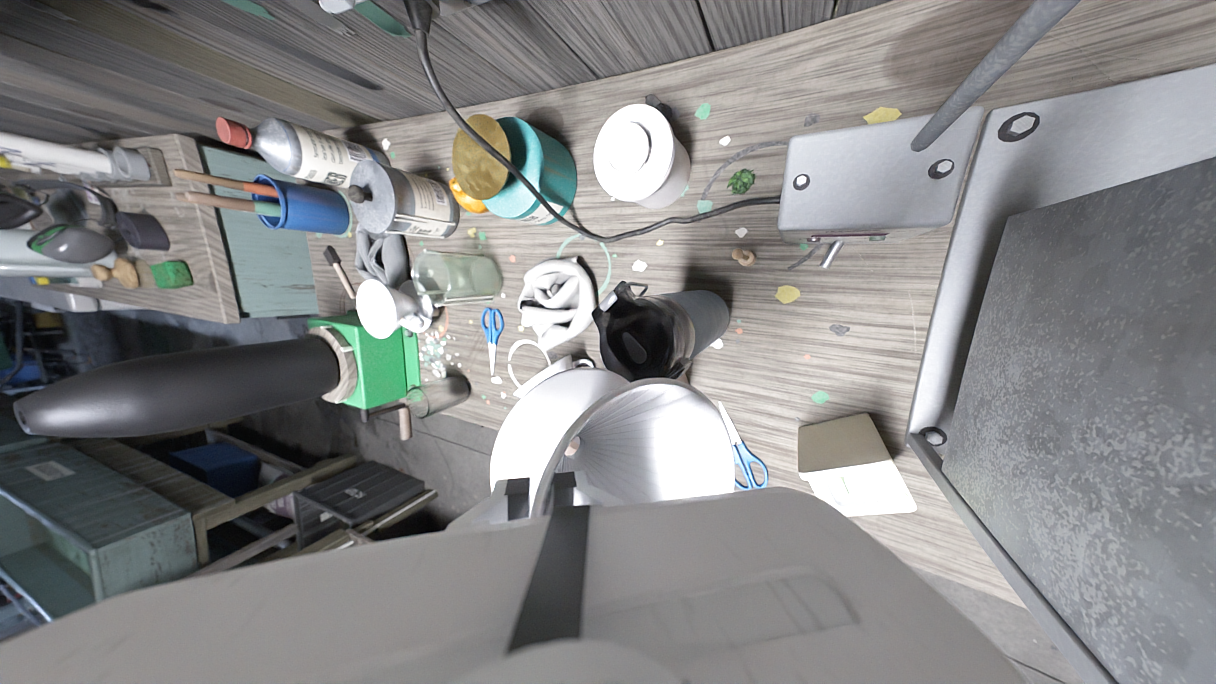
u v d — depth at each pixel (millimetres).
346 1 267
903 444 434
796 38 417
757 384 496
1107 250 203
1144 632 169
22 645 80
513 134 497
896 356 422
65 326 4941
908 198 279
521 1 421
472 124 474
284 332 2883
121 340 4331
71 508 2150
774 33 456
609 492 215
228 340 3309
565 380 213
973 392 300
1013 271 273
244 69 647
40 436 2918
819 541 102
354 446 2720
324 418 2841
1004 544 247
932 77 375
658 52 496
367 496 2244
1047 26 150
